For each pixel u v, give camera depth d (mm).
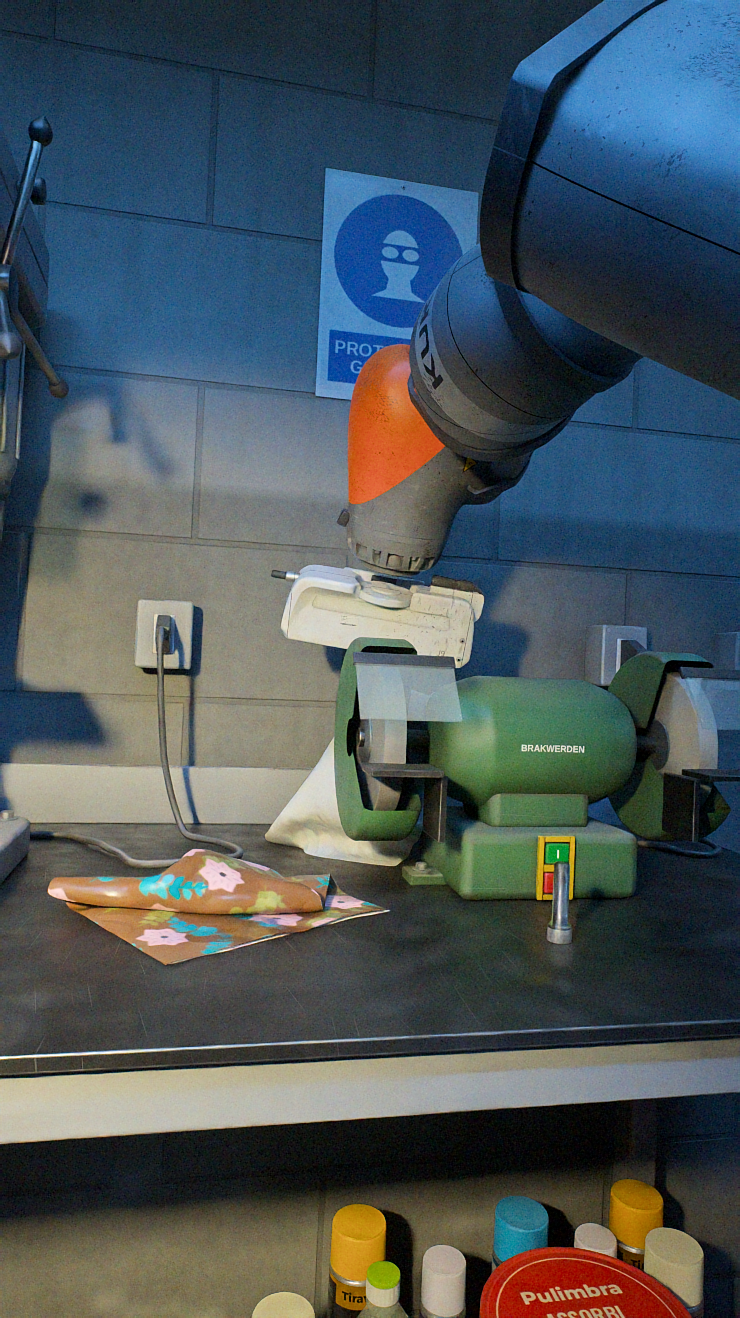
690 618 1180
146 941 581
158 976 525
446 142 1112
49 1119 427
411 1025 469
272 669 1060
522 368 542
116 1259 1016
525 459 725
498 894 725
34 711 1001
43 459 1006
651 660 823
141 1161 1023
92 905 659
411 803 746
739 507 1197
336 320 1078
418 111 1105
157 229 1035
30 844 867
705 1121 1179
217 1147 1041
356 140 1087
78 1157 1008
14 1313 992
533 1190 1126
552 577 1138
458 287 551
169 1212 1029
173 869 636
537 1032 470
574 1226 1137
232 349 1053
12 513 998
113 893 625
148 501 1030
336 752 843
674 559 1176
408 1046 455
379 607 846
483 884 721
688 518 1181
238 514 1053
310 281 1074
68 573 1011
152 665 981
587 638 1141
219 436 1049
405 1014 483
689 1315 822
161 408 1034
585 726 759
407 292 1097
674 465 1177
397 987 524
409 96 1102
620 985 543
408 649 782
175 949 569
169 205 1038
